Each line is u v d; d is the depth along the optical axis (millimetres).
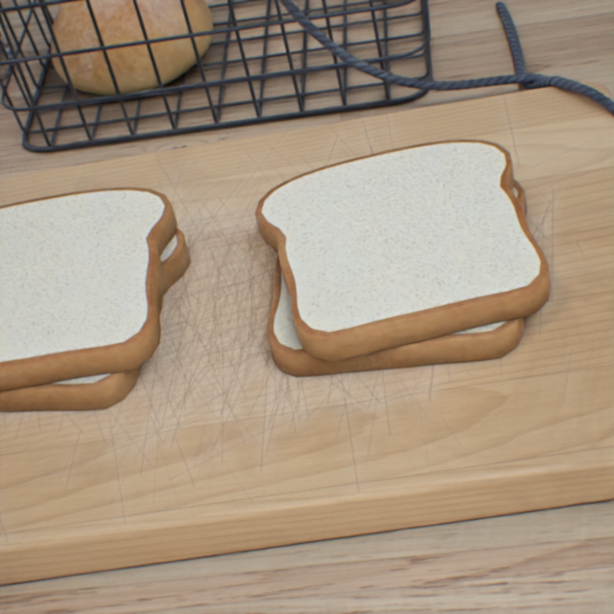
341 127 711
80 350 576
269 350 596
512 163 664
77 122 801
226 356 598
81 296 602
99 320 588
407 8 833
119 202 649
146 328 579
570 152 663
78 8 791
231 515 532
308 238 605
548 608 502
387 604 515
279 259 599
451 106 708
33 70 854
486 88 755
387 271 580
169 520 534
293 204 625
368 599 519
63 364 577
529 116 690
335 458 543
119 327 582
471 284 564
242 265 642
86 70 793
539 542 524
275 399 573
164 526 534
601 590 504
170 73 794
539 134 678
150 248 619
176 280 640
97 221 641
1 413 595
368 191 623
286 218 618
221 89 795
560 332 573
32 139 796
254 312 616
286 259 597
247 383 583
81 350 576
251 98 788
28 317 598
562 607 501
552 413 541
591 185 641
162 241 635
